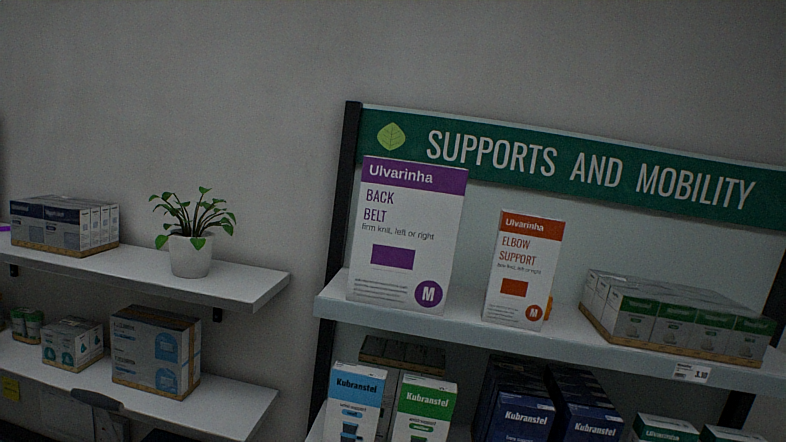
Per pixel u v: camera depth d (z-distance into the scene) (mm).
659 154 837
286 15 971
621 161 859
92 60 1099
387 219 777
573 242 931
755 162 808
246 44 1006
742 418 893
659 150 847
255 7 981
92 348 1180
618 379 972
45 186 1219
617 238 907
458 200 747
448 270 778
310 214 1066
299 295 1119
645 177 854
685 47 806
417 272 789
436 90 941
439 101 945
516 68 893
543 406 798
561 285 957
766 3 759
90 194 1189
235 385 1187
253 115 1041
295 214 1074
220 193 1104
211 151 1084
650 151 840
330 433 898
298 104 1013
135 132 1118
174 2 1018
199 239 918
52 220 1018
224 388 1166
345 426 886
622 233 902
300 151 1037
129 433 1355
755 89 794
